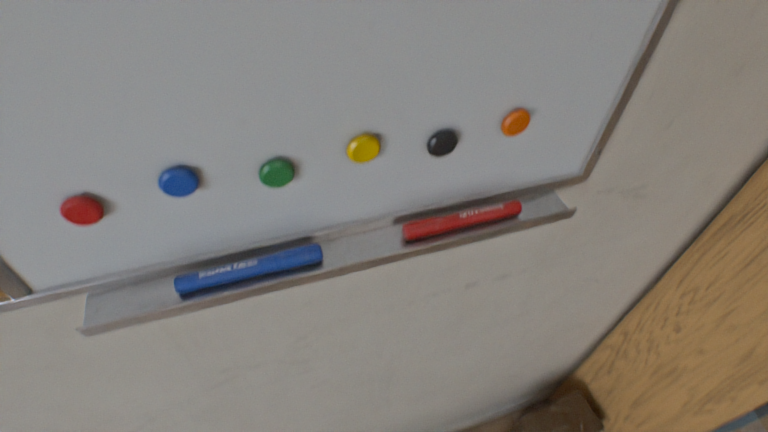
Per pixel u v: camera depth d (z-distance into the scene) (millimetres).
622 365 1088
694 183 670
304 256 404
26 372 468
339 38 294
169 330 498
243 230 399
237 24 265
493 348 924
